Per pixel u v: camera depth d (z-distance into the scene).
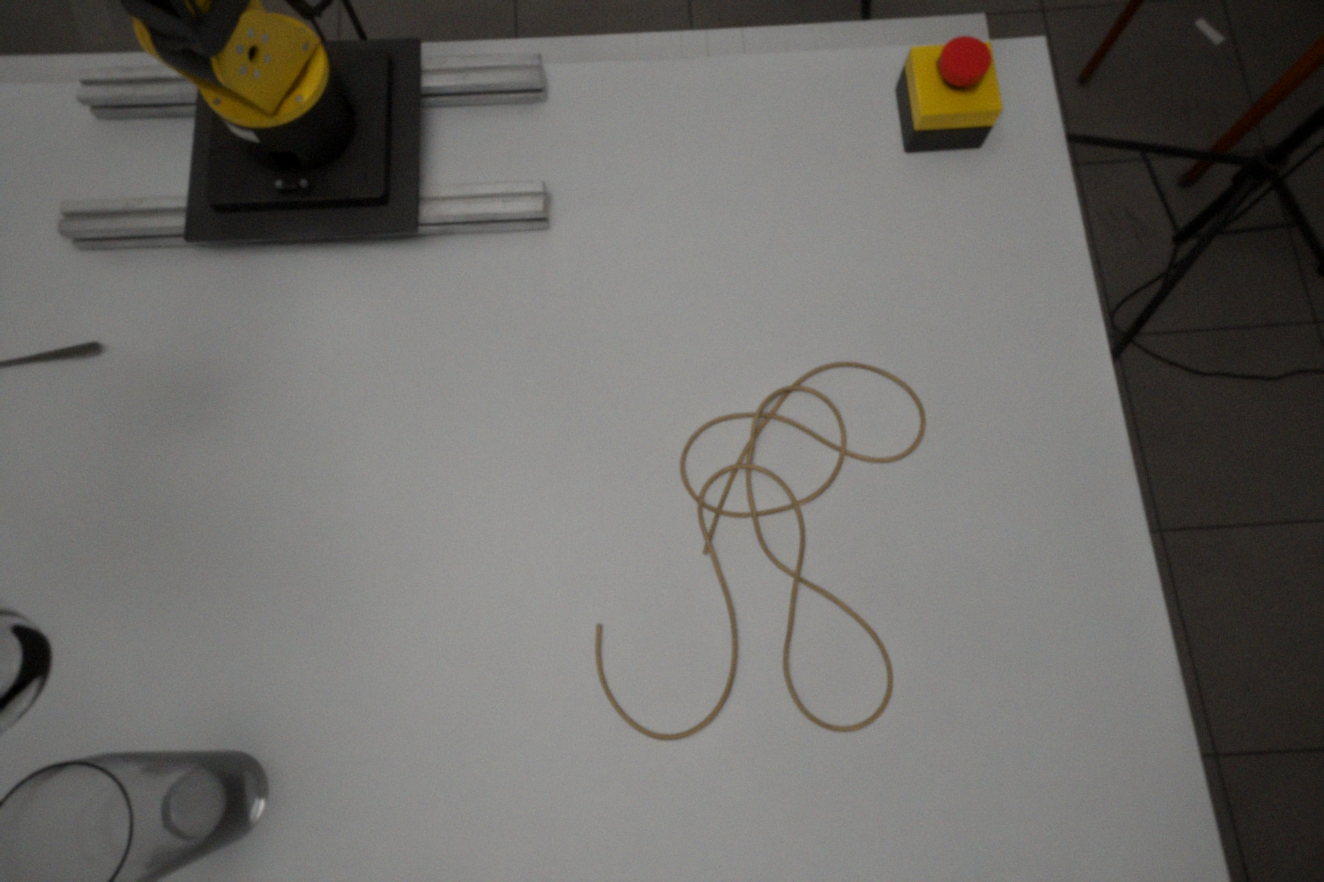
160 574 0.672
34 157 0.774
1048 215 0.756
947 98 0.726
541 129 0.782
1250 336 1.523
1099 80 1.668
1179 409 1.486
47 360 0.718
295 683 0.650
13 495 0.690
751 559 0.674
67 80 0.799
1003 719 0.641
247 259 0.747
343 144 0.712
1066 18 1.708
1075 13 1.711
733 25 1.707
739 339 0.725
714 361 0.720
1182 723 0.641
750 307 0.733
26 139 0.779
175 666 0.654
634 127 0.782
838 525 0.681
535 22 1.710
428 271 0.743
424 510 0.686
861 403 0.709
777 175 0.768
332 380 0.716
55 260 0.746
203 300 0.736
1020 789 0.628
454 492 0.690
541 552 0.676
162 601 0.667
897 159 0.772
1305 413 1.484
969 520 0.682
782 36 0.812
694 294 0.737
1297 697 1.357
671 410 0.708
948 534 0.679
